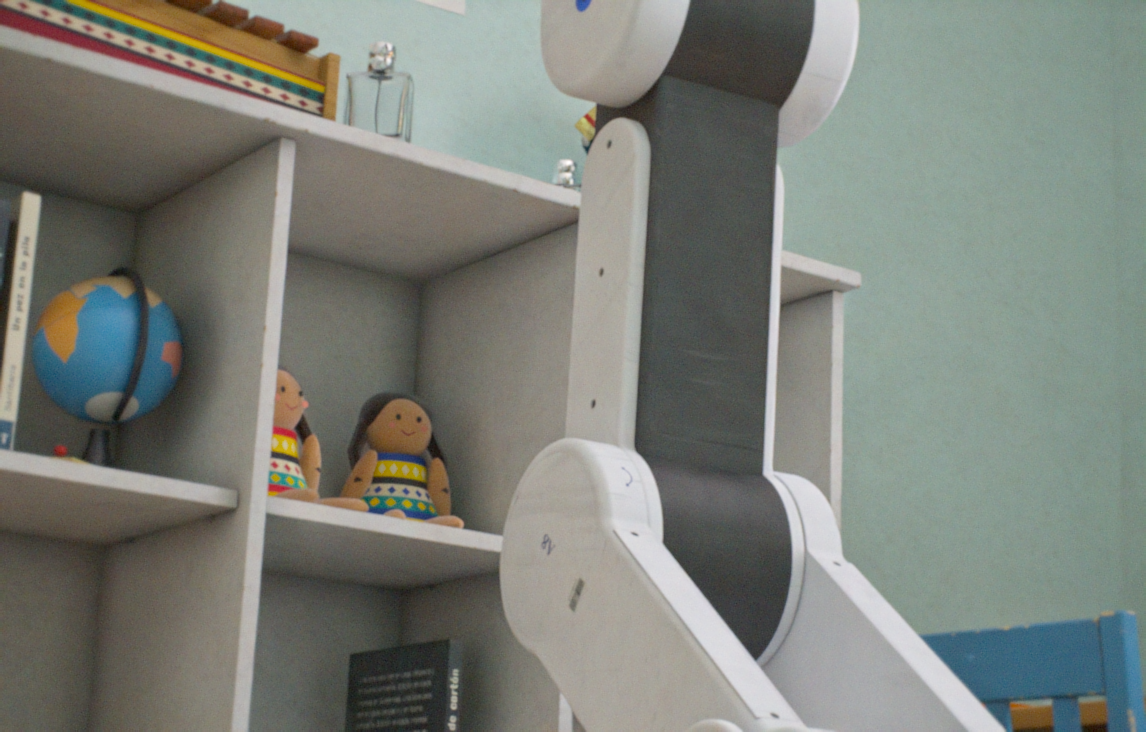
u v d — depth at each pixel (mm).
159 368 1955
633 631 1417
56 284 2129
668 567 1438
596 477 1496
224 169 2050
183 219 2104
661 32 1583
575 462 1523
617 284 1586
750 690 1312
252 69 2070
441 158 2039
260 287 1943
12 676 2029
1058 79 3145
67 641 2067
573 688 1473
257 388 1910
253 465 1889
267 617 2199
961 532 2851
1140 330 3085
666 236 1584
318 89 2121
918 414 2844
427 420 2203
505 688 2109
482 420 2233
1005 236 3012
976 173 3001
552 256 2187
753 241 1622
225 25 2077
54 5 1931
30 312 2107
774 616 1542
